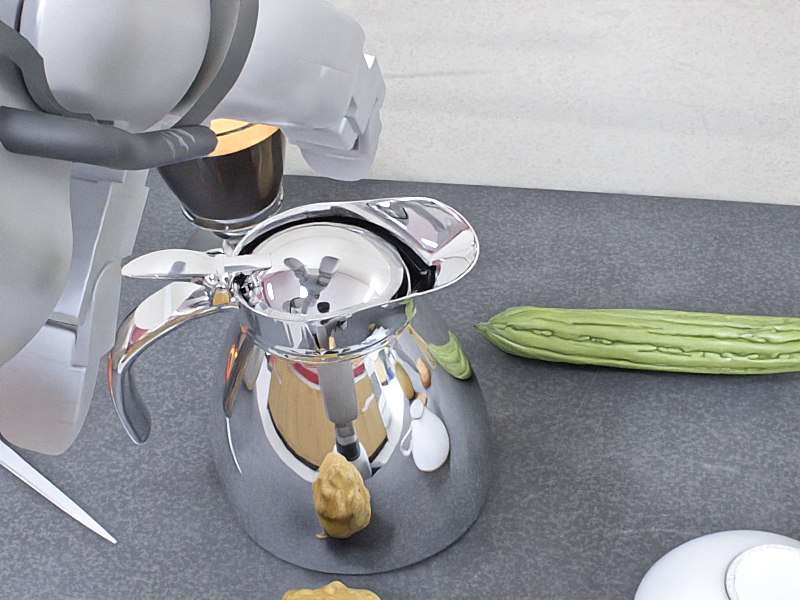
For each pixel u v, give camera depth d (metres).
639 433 0.544
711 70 0.593
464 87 0.631
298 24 0.228
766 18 0.558
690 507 0.512
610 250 0.637
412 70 0.626
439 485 0.455
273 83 0.229
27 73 0.147
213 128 0.544
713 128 0.629
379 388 0.409
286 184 0.694
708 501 0.514
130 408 0.447
